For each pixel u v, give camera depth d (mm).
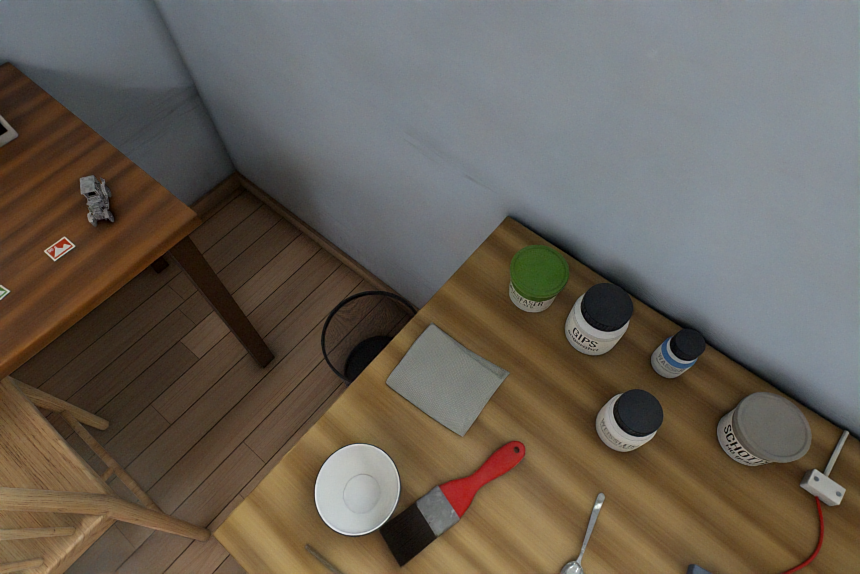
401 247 1423
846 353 706
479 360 832
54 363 1655
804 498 747
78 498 931
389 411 799
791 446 706
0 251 973
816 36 484
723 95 572
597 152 740
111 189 1037
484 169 938
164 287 1775
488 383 813
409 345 848
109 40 1344
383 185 1239
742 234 679
